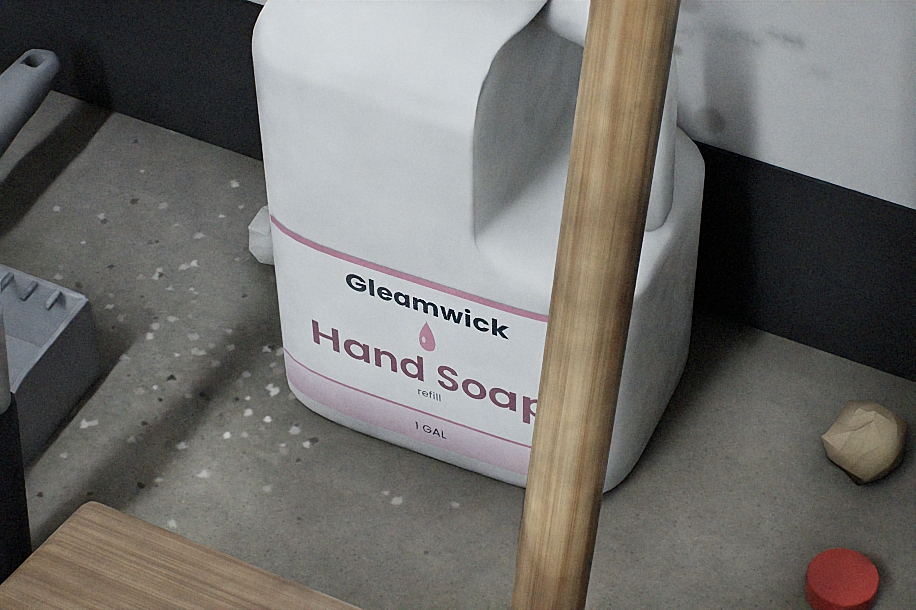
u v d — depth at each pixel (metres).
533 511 0.681
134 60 1.100
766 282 1.002
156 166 1.107
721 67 0.932
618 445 0.936
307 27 0.840
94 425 0.992
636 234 0.623
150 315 1.038
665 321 0.931
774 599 0.922
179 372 1.013
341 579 0.933
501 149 0.850
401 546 0.944
